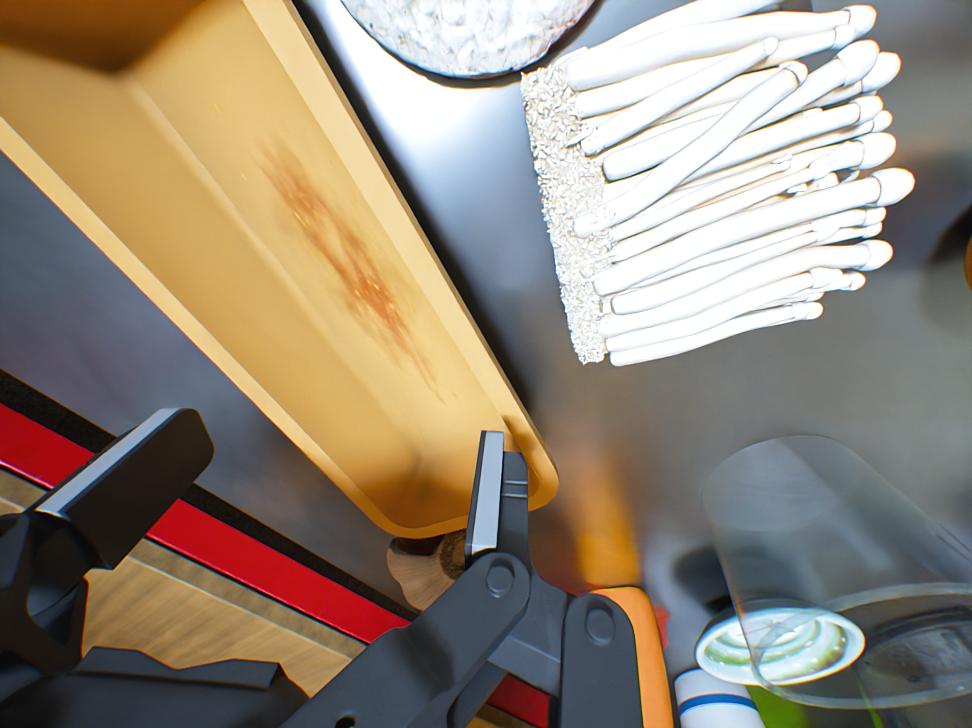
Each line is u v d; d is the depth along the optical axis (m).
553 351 0.167
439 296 0.113
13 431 0.263
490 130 0.125
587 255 0.105
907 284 0.143
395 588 0.275
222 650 0.339
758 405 0.175
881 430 0.179
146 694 0.058
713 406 0.177
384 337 0.163
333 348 0.165
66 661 0.076
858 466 0.191
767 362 0.164
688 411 0.179
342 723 0.054
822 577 0.240
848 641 0.239
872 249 0.102
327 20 0.113
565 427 0.188
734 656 0.272
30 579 0.074
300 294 0.154
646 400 0.177
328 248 0.145
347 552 0.255
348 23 0.113
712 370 0.167
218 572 0.306
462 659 0.063
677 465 0.197
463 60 0.108
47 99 0.103
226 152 0.129
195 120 0.125
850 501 0.204
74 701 0.057
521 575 0.075
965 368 0.160
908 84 0.113
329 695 0.054
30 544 0.077
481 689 0.075
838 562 0.231
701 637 0.244
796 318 0.112
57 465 0.270
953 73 0.111
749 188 0.097
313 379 0.153
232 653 0.342
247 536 0.332
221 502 1.836
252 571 0.320
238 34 0.113
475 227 0.141
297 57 0.085
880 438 0.181
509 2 0.100
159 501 0.106
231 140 0.127
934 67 0.111
